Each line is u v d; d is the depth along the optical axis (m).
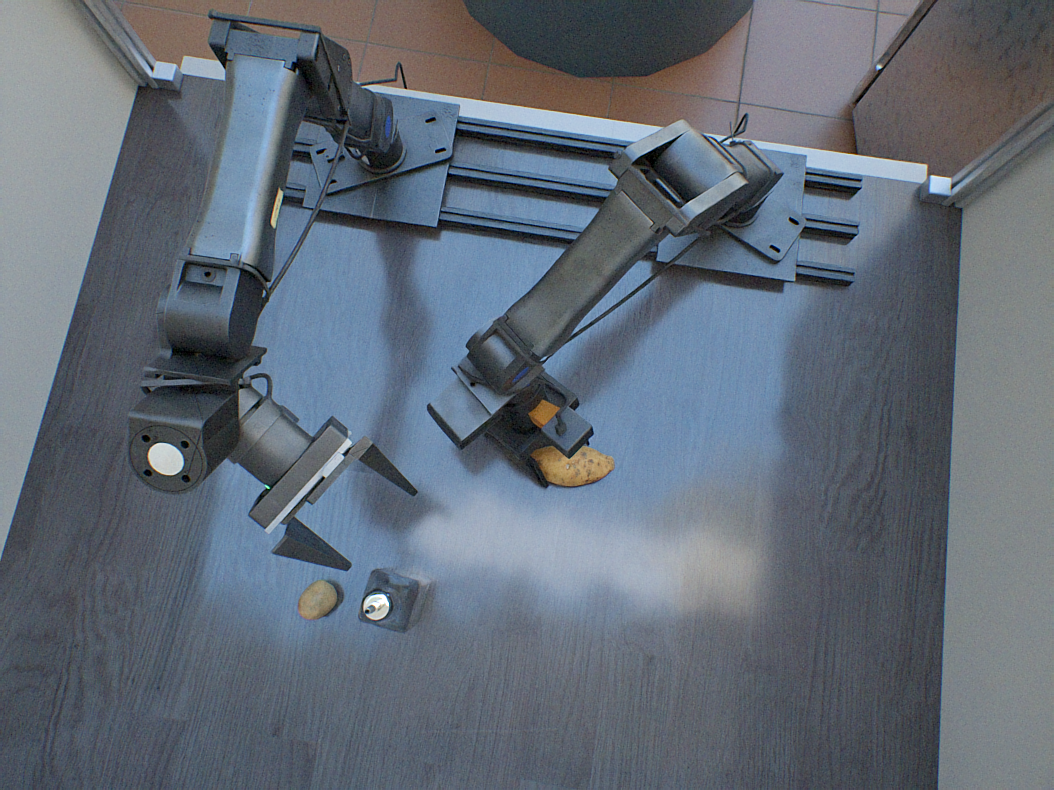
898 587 1.012
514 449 0.929
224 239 0.616
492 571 1.015
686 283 1.097
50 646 0.995
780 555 1.020
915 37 1.725
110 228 1.112
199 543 1.022
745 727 0.977
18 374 0.993
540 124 1.150
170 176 1.129
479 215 1.095
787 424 1.056
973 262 1.068
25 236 0.966
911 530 1.027
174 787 0.962
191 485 0.587
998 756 0.861
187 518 1.028
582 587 1.011
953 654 0.972
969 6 1.529
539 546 1.022
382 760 0.968
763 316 1.087
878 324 1.085
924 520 1.030
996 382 0.970
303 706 0.981
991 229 1.037
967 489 0.996
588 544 1.022
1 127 0.899
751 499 1.035
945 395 1.064
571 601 1.007
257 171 0.629
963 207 1.118
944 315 1.088
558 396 0.968
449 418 0.848
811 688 0.986
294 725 0.976
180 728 0.975
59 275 1.043
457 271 1.100
